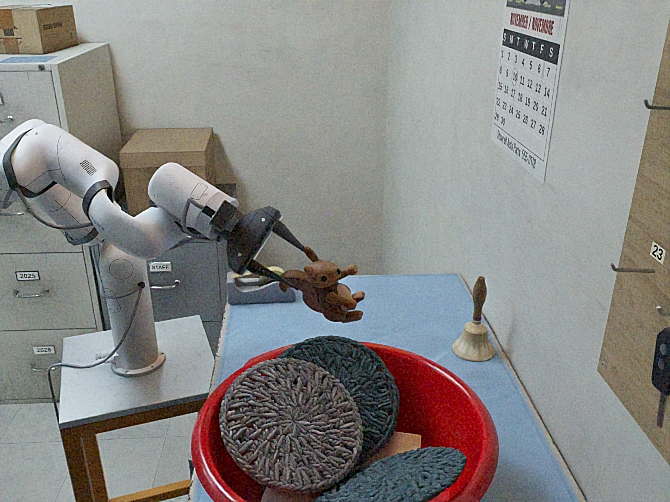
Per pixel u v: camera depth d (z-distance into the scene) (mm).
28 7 2251
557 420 995
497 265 1276
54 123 2087
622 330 756
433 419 945
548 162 1006
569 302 940
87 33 2562
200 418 827
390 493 732
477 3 1370
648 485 737
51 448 2297
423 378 950
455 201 1601
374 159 2854
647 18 715
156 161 2378
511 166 1179
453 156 1611
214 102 2706
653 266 687
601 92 827
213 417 843
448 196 1674
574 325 925
